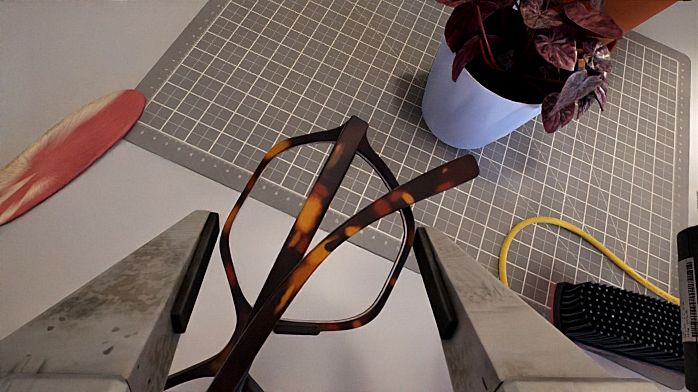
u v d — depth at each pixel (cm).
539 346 6.9
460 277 8.5
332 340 30.0
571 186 39.0
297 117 36.6
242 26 39.6
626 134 43.0
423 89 40.5
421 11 44.8
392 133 37.8
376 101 38.9
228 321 29.2
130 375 5.3
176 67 36.4
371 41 41.8
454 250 9.5
